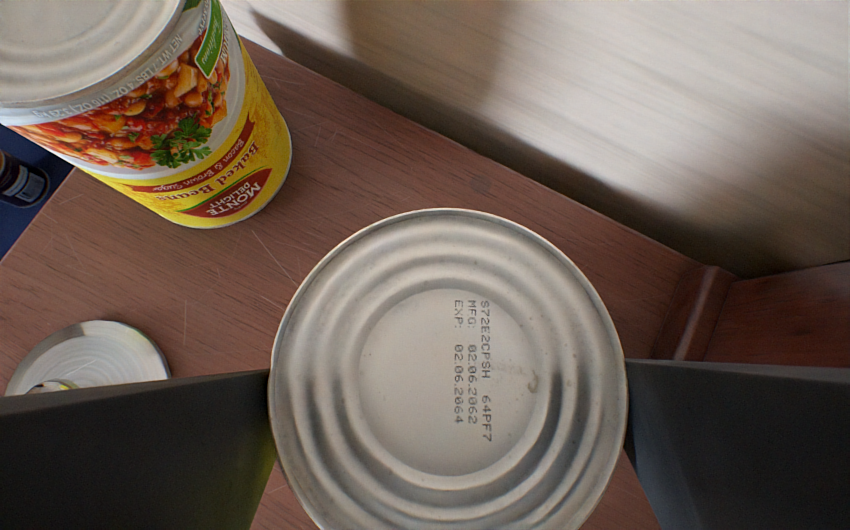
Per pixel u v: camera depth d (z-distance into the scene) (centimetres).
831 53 11.6
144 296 19.3
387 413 9.1
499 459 8.9
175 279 19.5
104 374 17.8
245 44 22.4
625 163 19.9
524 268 9.9
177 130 13.2
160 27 11.0
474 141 24.7
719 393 6.1
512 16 15.7
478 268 9.8
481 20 16.5
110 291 19.4
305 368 9.2
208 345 18.9
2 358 18.6
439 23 17.8
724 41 12.7
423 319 9.6
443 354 9.4
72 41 10.9
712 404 6.2
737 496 5.8
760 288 15.8
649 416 8.2
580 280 9.7
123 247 19.8
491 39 17.2
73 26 11.0
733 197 18.4
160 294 19.4
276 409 9.1
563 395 9.2
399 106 25.4
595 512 17.8
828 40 11.4
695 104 15.2
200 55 12.3
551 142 21.3
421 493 8.7
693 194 19.5
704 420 6.4
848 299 12.2
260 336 19.1
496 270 9.8
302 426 9.0
